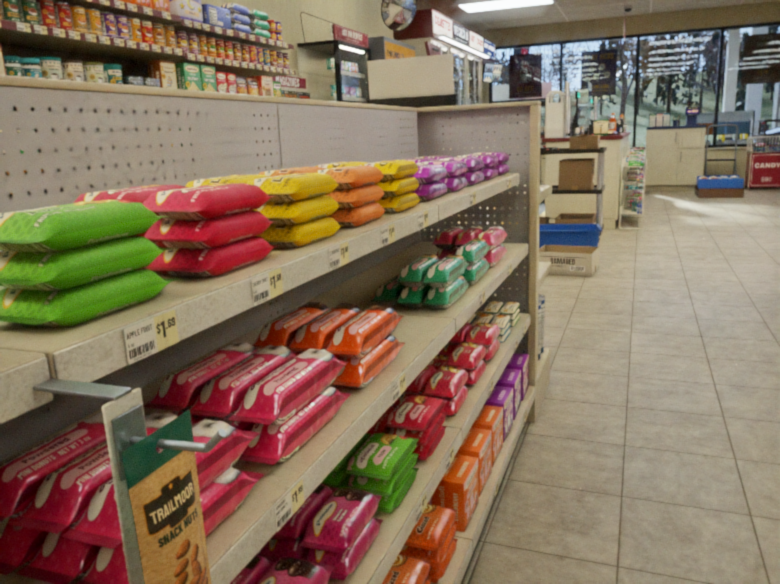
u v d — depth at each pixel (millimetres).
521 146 2142
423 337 1196
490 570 1528
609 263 4913
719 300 3762
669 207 8084
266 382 742
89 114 891
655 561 1535
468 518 1466
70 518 529
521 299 2261
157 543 401
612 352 2970
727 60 19714
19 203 797
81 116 879
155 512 399
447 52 8002
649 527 1666
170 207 642
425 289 1403
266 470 736
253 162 1273
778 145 9410
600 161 5135
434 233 2319
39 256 484
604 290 4106
